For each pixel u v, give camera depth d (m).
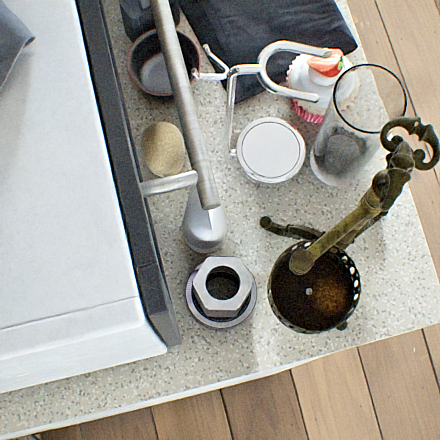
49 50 0.420
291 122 0.691
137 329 0.395
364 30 1.719
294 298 0.557
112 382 0.627
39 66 0.417
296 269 0.463
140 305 0.387
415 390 1.513
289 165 0.664
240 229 0.664
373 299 0.651
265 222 0.648
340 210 0.670
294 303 0.556
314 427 1.489
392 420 1.496
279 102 0.695
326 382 1.513
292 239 0.663
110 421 1.481
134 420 1.483
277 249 0.660
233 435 1.482
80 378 0.627
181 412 1.490
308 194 0.673
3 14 0.408
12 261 0.388
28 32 0.408
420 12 1.736
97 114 0.412
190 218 0.574
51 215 0.395
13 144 0.405
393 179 0.407
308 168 0.680
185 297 0.647
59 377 0.588
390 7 1.737
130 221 0.400
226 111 0.569
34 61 0.418
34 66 0.417
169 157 0.633
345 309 0.555
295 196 0.673
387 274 0.657
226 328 0.619
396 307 0.649
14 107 0.410
